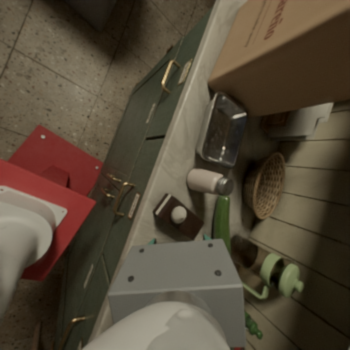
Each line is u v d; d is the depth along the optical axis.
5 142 0.853
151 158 0.432
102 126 1.083
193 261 0.168
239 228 0.551
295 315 0.433
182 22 1.283
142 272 0.161
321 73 0.263
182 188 0.395
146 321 0.065
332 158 0.475
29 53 0.856
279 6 0.289
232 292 0.135
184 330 0.061
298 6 0.253
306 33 0.224
